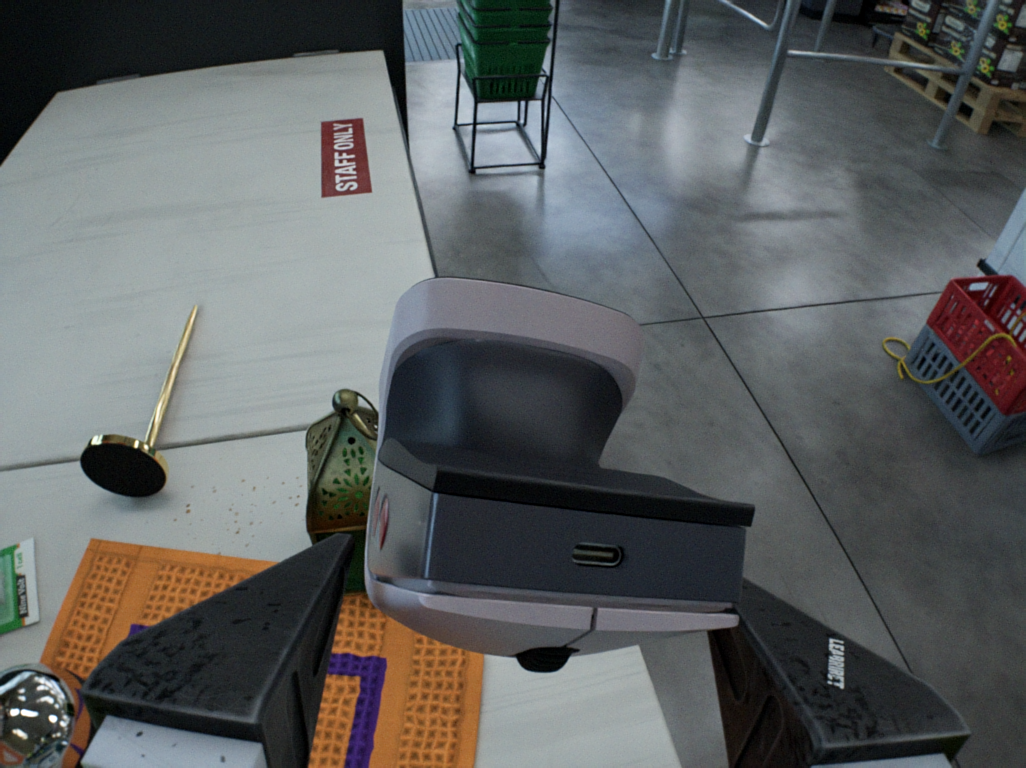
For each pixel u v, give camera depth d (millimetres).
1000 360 1590
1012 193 2974
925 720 82
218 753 75
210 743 76
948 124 3164
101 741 72
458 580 94
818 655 101
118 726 75
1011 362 1553
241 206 722
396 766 335
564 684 376
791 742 87
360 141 842
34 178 772
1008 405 1573
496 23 2233
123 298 601
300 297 611
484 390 153
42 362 536
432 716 356
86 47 960
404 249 672
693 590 103
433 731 350
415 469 110
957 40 3515
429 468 99
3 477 448
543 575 97
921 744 80
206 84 988
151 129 869
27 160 810
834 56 2767
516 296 158
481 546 95
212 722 76
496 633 102
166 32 987
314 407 517
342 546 130
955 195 2863
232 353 555
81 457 409
